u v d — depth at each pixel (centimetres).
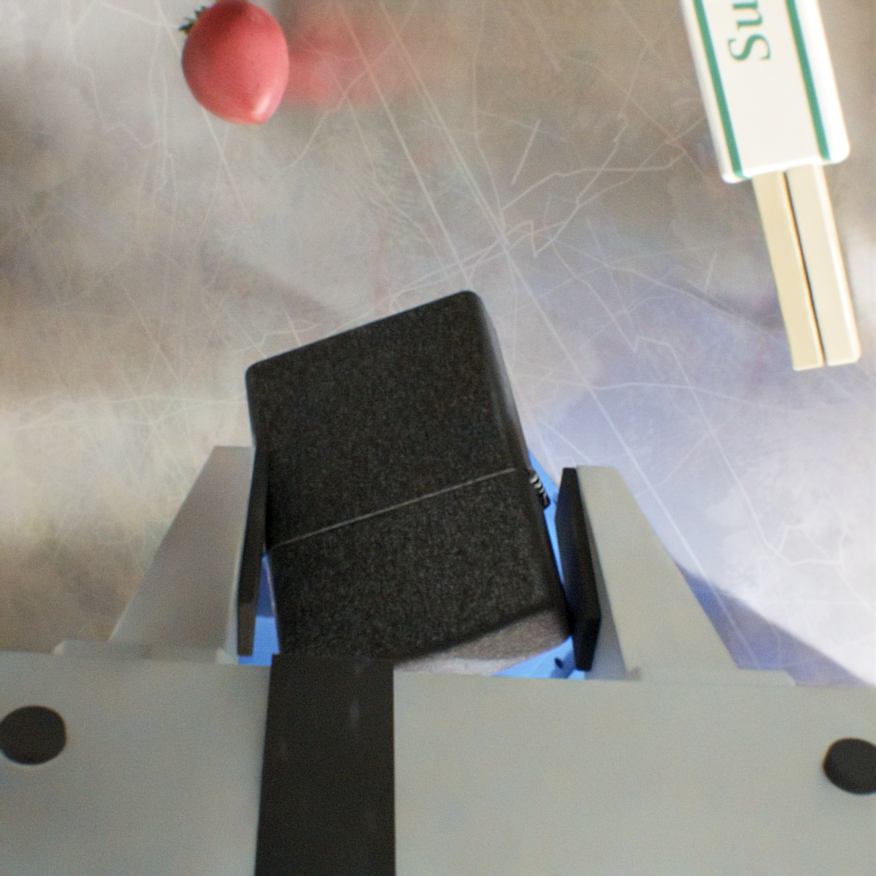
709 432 29.4
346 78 30.4
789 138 26.3
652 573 18.7
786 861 12.5
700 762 13.4
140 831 12.1
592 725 13.6
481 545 19.3
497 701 13.8
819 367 28.0
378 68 30.0
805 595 29.6
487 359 21.0
